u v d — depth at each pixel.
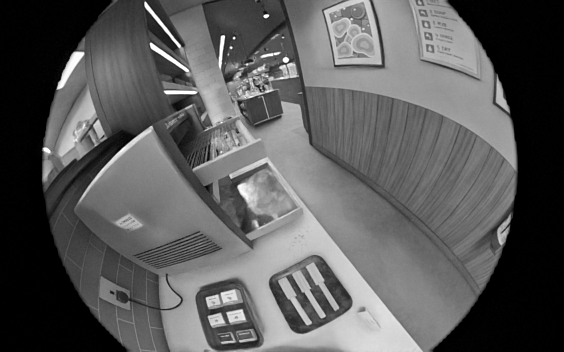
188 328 0.161
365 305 0.183
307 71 1.590
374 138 1.188
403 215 1.062
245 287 0.292
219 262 0.364
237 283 0.275
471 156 0.288
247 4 1.230
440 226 0.614
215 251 0.306
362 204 1.351
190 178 0.199
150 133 0.130
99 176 0.098
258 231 0.384
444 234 0.558
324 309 0.206
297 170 2.072
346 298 0.212
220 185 0.599
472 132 0.242
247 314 0.216
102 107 0.223
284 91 5.782
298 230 0.412
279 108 4.089
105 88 0.193
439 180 0.611
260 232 0.391
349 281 0.250
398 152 0.964
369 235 1.063
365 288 0.219
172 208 0.196
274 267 0.332
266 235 0.421
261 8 1.487
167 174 0.167
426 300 0.316
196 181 0.220
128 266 0.196
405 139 0.845
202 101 1.382
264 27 2.578
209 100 1.439
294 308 0.225
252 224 0.427
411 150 0.822
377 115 1.024
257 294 0.272
